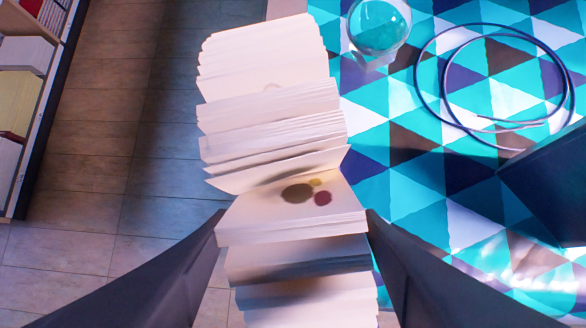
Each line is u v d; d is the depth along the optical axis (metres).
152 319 0.077
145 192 1.413
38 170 1.496
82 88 1.611
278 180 0.188
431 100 0.443
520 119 0.423
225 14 1.646
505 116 0.426
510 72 0.443
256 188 0.194
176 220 1.362
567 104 0.421
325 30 0.494
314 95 0.134
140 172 1.443
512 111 0.427
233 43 0.170
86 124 1.546
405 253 0.108
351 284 0.140
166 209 1.380
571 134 0.276
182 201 1.383
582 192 0.303
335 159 0.163
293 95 0.136
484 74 0.446
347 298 0.140
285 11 0.513
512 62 0.447
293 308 0.147
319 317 0.148
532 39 0.454
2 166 1.297
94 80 1.616
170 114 1.512
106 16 1.731
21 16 1.358
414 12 0.487
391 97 0.451
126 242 1.357
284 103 0.137
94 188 1.444
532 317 0.074
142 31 1.673
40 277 1.352
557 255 0.370
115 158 1.476
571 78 0.427
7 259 1.391
